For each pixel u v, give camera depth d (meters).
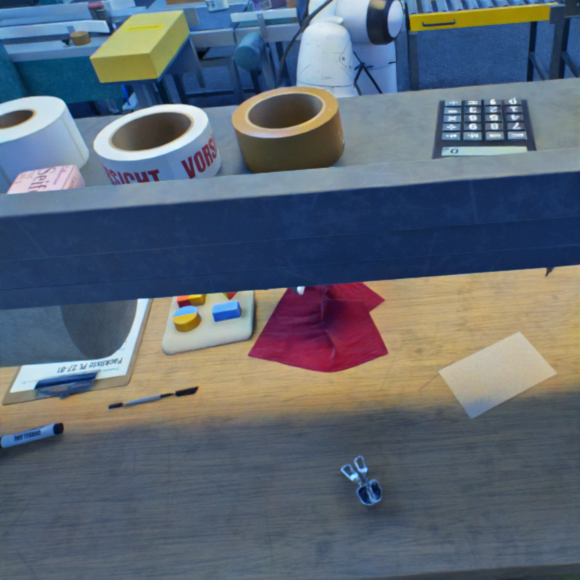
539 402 0.945
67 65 2.871
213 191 0.370
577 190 0.370
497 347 1.038
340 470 0.876
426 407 0.952
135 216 0.369
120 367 1.059
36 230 0.373
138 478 0.889
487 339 1.056
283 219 0.375
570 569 0.765
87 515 0.849
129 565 0.789
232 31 2.875
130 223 0.372
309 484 0.862
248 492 0.859
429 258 0.452
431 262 0.455
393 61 1.218
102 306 0.632
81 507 0.859
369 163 0.565
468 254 0.452
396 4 1.053
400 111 0.647
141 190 0.377
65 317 0.564
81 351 0.586
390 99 0.672
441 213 0.377
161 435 0.946
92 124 0.675
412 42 2.891
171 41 2.556
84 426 0.970
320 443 0.914
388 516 0.817
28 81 2.917
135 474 0.895
